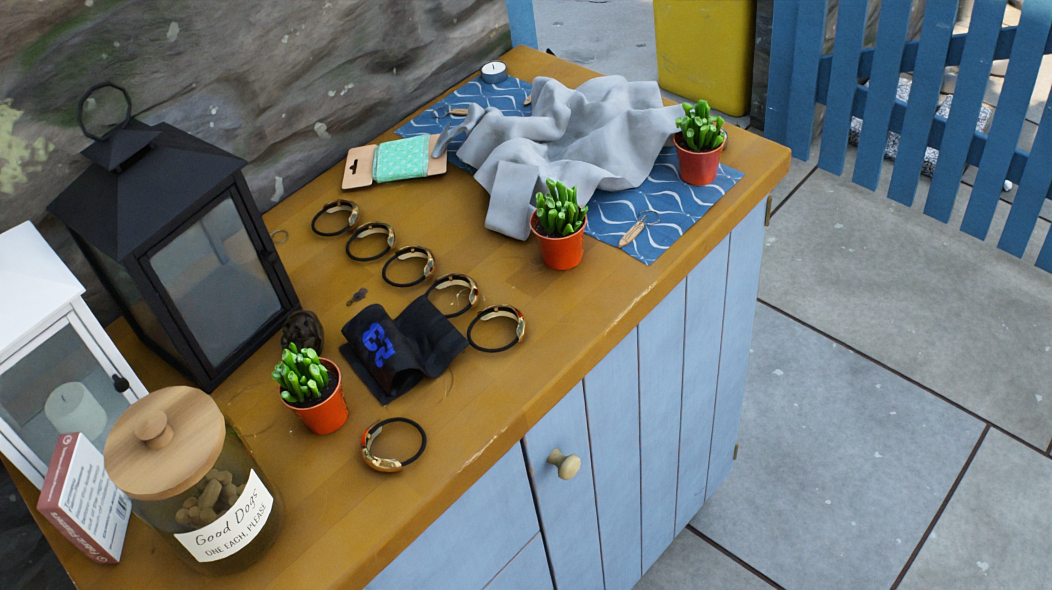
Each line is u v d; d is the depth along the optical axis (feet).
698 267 3.208
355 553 2.208
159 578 2.200
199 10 2.703
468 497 2.644
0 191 2.431
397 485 2.348
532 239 3.003
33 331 2.051
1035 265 6.087
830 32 6.950
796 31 6.666
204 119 2.922
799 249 6.801
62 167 2.571
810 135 7.081
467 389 2.563
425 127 3.580
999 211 6.840
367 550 2.212
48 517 2.027
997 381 5.628
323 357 2.722
